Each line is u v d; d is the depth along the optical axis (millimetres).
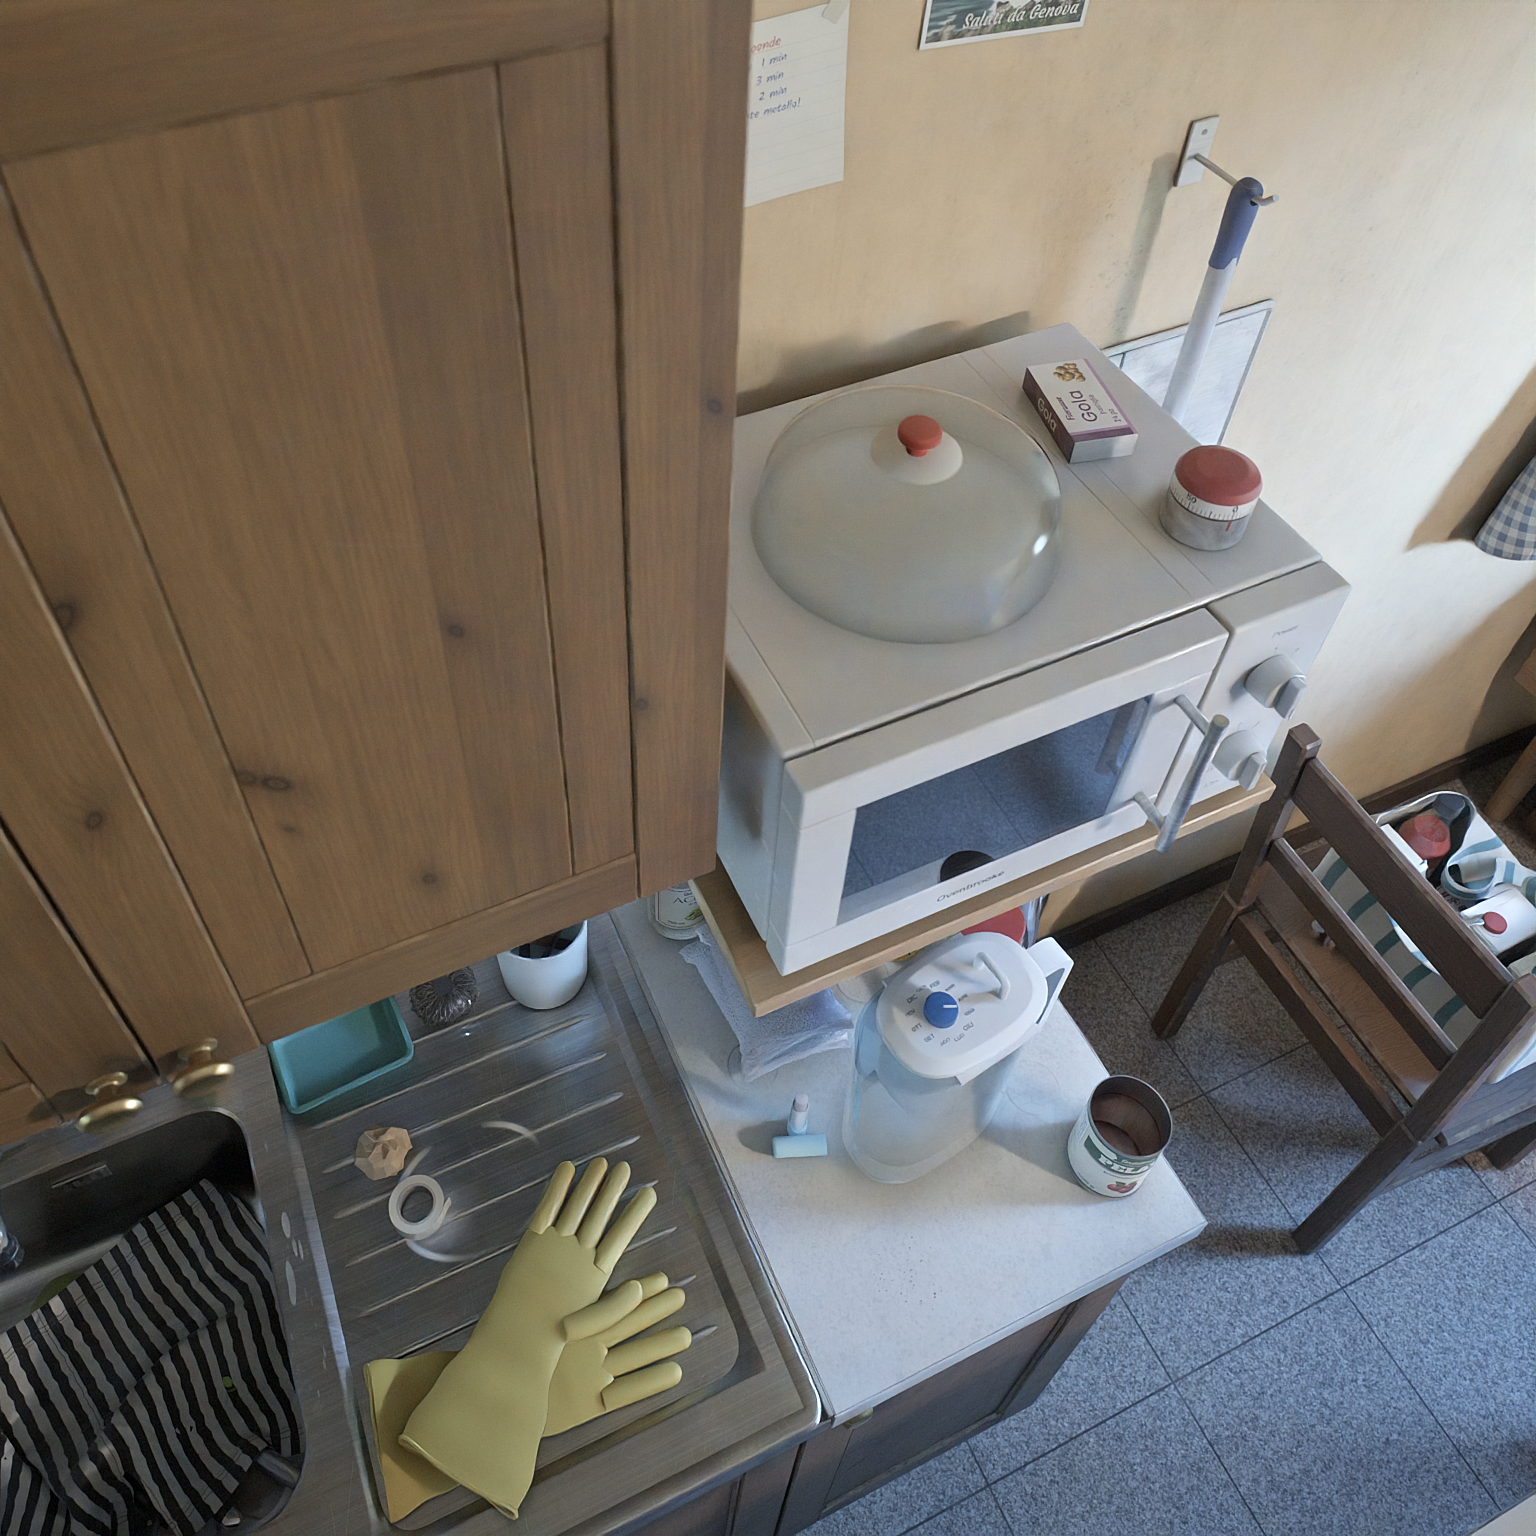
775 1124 1337
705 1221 1275
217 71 466
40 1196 1341
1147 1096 1264
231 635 644
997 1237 1261
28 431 530
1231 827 2373
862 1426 1435
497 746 786
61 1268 1399
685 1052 1390
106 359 523
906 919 1069
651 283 604
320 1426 1160
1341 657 2076
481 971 1465
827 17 960
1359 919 1908
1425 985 1829
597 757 834
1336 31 1177
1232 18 1118
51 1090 830
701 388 659
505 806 829
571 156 547
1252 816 2379
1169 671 967
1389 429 1672
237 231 510
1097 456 1094
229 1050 881
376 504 627
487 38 498
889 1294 1227
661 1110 1350
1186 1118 2202
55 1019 784
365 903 837
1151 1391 1929
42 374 516
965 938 1214
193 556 604
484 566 683
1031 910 1941
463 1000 1411
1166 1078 2249
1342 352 1515
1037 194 1161
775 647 960
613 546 712
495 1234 1275
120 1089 860
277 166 500
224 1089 1370
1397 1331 1979
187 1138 1382
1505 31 1267
